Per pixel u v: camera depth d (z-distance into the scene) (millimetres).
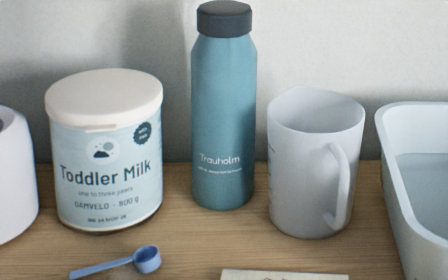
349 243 777
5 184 714
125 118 721
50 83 889
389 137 882
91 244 746
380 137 797
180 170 903
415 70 954
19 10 850
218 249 752
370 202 860
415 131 899
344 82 945
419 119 896
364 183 902
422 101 972
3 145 706
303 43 917
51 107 720
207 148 792
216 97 767
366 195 875
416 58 947
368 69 943
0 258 714
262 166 926
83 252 732
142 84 787
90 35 874
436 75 961
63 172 742
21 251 727
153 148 773
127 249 741
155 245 751
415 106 891
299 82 936
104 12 866
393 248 774
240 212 821
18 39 863
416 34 935
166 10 876
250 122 803
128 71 820
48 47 872
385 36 930
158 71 903
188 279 702
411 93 966
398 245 753
